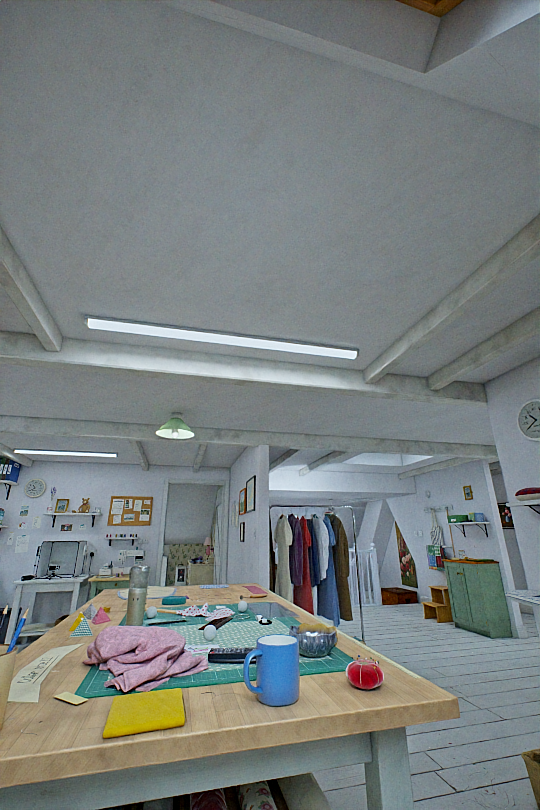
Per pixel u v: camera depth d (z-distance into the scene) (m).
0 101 0.916
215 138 1.006
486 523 4.897
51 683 0.737
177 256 1.428
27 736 0.541
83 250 1.394
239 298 1.683
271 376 2.239
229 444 3.730
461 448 4.378
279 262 1.464
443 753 2.094
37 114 0.945
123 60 0.840
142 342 2.056
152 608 1.304
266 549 3.429
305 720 0.588
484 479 5.069
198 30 0.791
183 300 1.694
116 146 1.024
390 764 0.717
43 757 0.497
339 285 1.602
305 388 2.329
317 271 1.516
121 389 2.706
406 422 3.562
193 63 0.846
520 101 0.850
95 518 5.094
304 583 3.553
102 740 0.528
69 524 4.989
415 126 0.981
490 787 1.810
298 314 1.809
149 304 1.721
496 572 4.688
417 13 0.760
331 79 0.878
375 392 2.405
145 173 1.101
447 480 5.769
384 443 4.133
